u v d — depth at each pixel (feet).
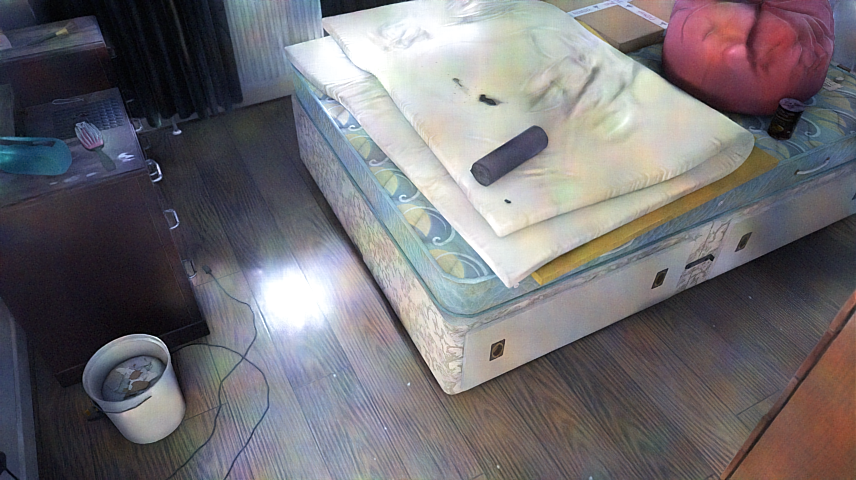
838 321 3.974
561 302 5.915
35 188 5.061
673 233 6.304
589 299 6.145
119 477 5.681
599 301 6.274
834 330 4.023
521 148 5.441
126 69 8.745
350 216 7.401
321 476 5.712
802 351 6.797
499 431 6.061
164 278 6.102
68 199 5.131
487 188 5.375
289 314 7.075
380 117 6.407
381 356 6.677
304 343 6.787
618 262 6.061
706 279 7.332
